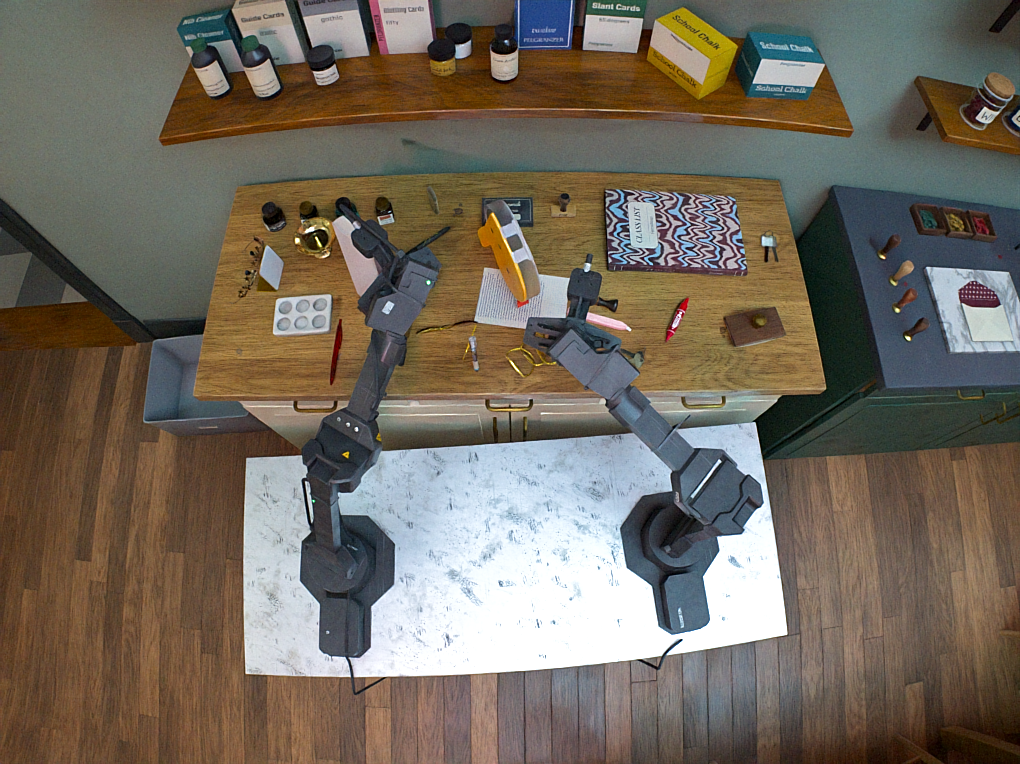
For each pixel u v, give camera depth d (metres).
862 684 1.735
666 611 1.165
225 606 1.841
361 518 1.256
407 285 0.861
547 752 1.692
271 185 1.345
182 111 0.924
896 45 0.947
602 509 1.273
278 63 0.951
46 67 0.935
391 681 1.771
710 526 0.828
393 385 1.168
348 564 1.074
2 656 1.728
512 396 1.175
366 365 0.902
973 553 1.879
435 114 0.912
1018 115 0.927
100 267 1.677
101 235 1.514
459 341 1.201
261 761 1.657
